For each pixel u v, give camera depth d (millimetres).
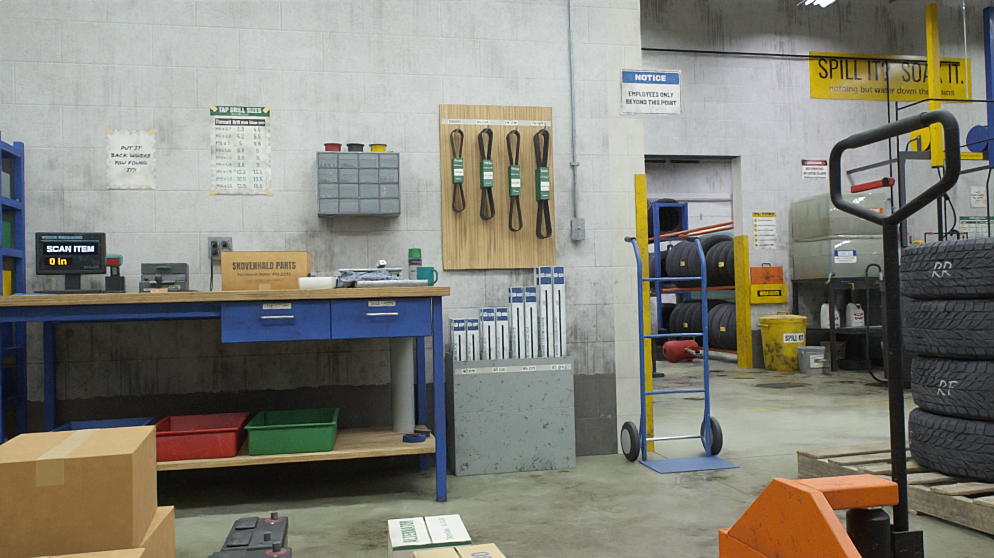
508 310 3948
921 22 9350
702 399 6260
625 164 4220
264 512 3166
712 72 8773
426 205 3993
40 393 3604
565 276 4134
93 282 3662
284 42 3870
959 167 1598
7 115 3606
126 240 3697
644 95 4250
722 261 9355
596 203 4180
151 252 3718
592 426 4143
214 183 3782
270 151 3839
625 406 4184
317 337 3161
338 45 3923
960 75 9434
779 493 1767
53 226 3634
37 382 3602
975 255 2857
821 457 3415
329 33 3916
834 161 1970
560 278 3915
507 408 3786
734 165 8953
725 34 8819
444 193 3991
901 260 3210
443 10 4038
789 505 1730
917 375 3131
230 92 3811
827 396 6247
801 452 3508
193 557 2617
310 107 3887
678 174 17083
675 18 8699
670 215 11916
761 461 3888
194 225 3761
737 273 8928
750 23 8886
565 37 4169
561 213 4139
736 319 8971
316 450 3233
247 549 1717
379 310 3214
